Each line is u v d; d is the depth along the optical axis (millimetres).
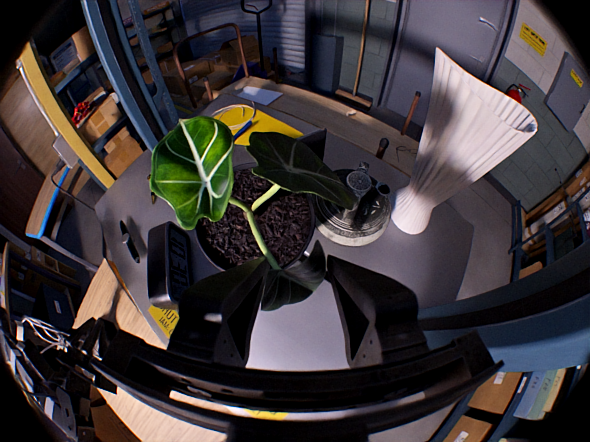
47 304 485
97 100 533
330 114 962
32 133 541
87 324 167
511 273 980
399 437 559
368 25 1155
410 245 340
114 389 111
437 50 126
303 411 56
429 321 209
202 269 327
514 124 129
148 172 443
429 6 683
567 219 482
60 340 168
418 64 1245
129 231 363
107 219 379
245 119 510
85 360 110
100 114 434
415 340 55
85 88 1566
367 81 1685
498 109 151
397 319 65
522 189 1095
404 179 411
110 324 393
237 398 57
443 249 332
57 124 209
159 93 573
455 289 292
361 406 56
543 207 839
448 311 185
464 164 179
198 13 1766
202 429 280
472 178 193
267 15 1497
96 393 408
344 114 965
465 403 499
